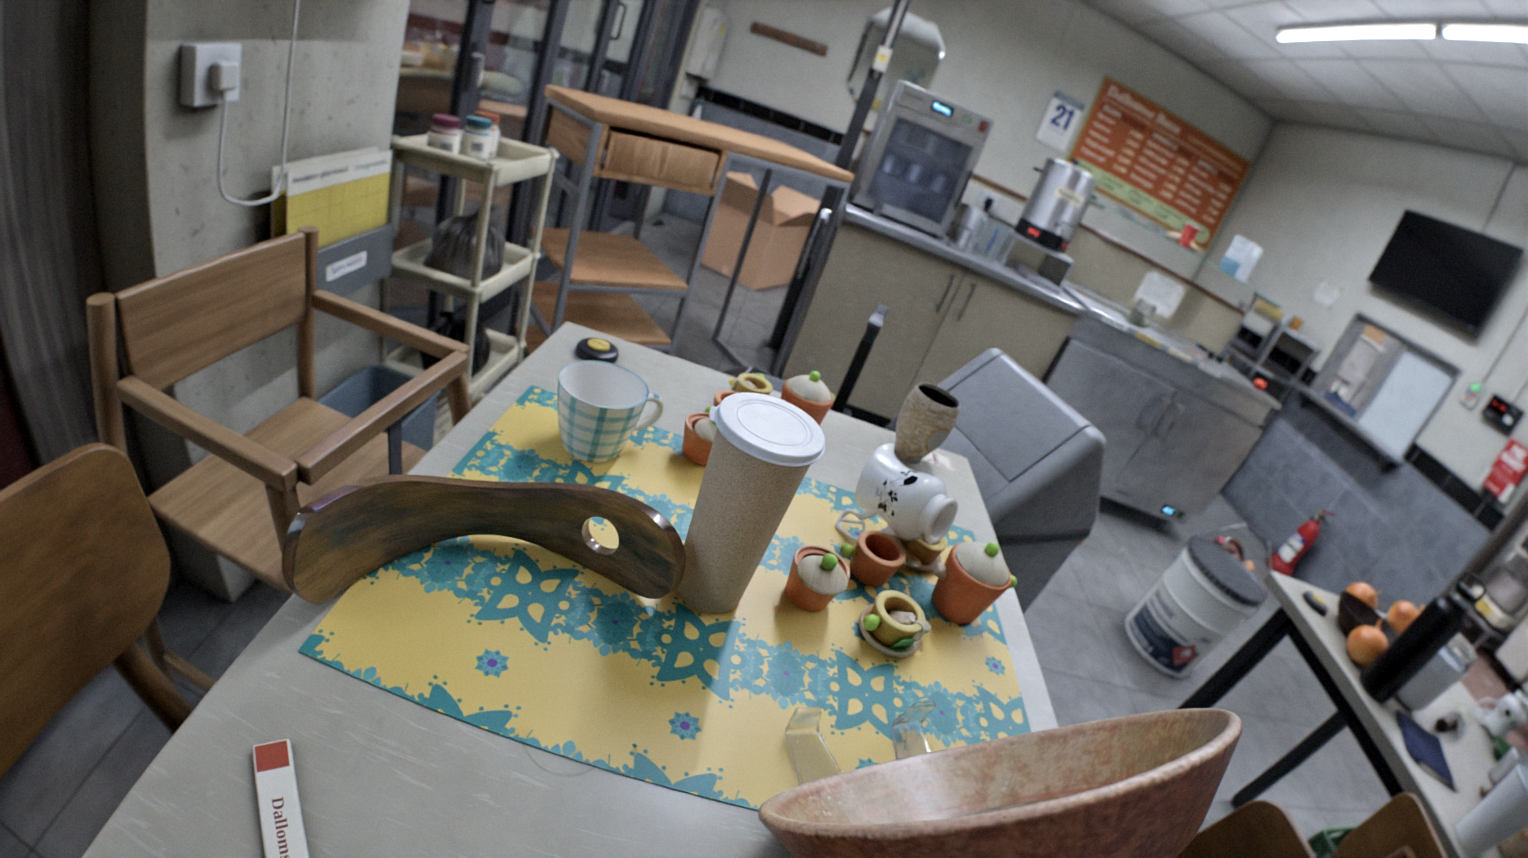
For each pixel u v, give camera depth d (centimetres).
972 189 258.5
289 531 35.4
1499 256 191.3
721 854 35.7
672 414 80.1
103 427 51.6
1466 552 192.7
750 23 406.7
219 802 26.2
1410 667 70.9
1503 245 188.9
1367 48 203.6
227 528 63.8
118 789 65.7
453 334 150.0
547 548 52.5
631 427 64.9
